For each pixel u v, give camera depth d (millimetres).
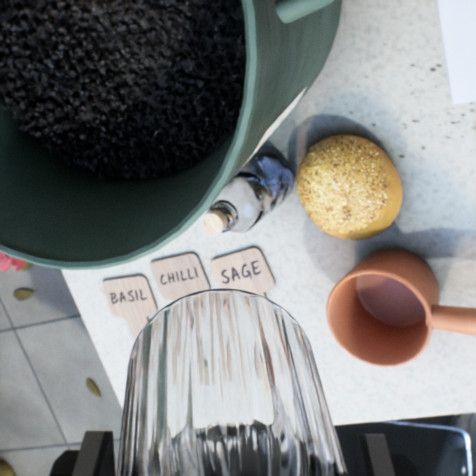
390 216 579
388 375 651
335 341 660
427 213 589
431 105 560
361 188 566
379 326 626
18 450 2227
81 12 507
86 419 2073
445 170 572
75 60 513
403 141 577
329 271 639
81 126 543
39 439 2175
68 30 519
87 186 539
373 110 578
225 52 481
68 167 552
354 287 626
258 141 456
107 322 754
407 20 546
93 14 507
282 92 456
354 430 1450
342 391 675
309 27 477
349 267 631
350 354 596
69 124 536
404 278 559
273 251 653
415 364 638
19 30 525
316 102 593
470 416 1432
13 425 2198
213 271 681
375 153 569
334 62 577
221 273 678
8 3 525
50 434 2150
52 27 512
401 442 1401
